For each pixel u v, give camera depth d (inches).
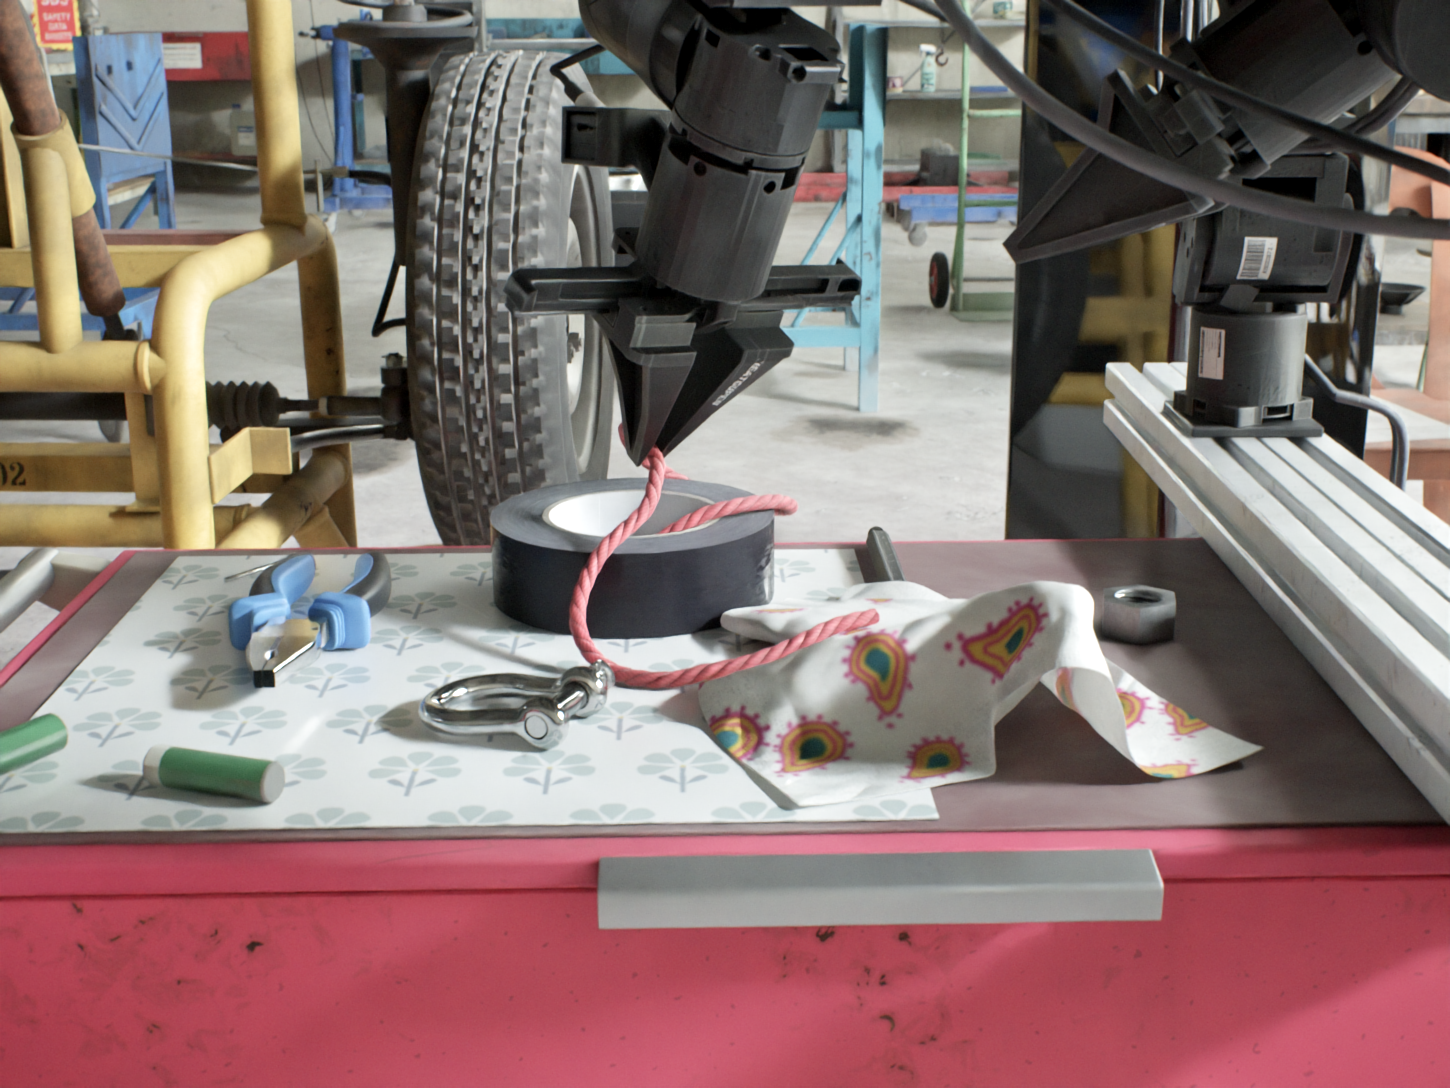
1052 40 70.68
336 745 26.64
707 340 30.99
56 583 36.12
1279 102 27.38
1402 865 23.72
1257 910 24.03
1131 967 24.22
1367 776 25.53
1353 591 28.36
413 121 79.97
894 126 433.83
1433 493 118.57
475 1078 24.45
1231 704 28.17
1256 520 32.80
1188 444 37.96
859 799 24.65
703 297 29.25
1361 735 26.96
